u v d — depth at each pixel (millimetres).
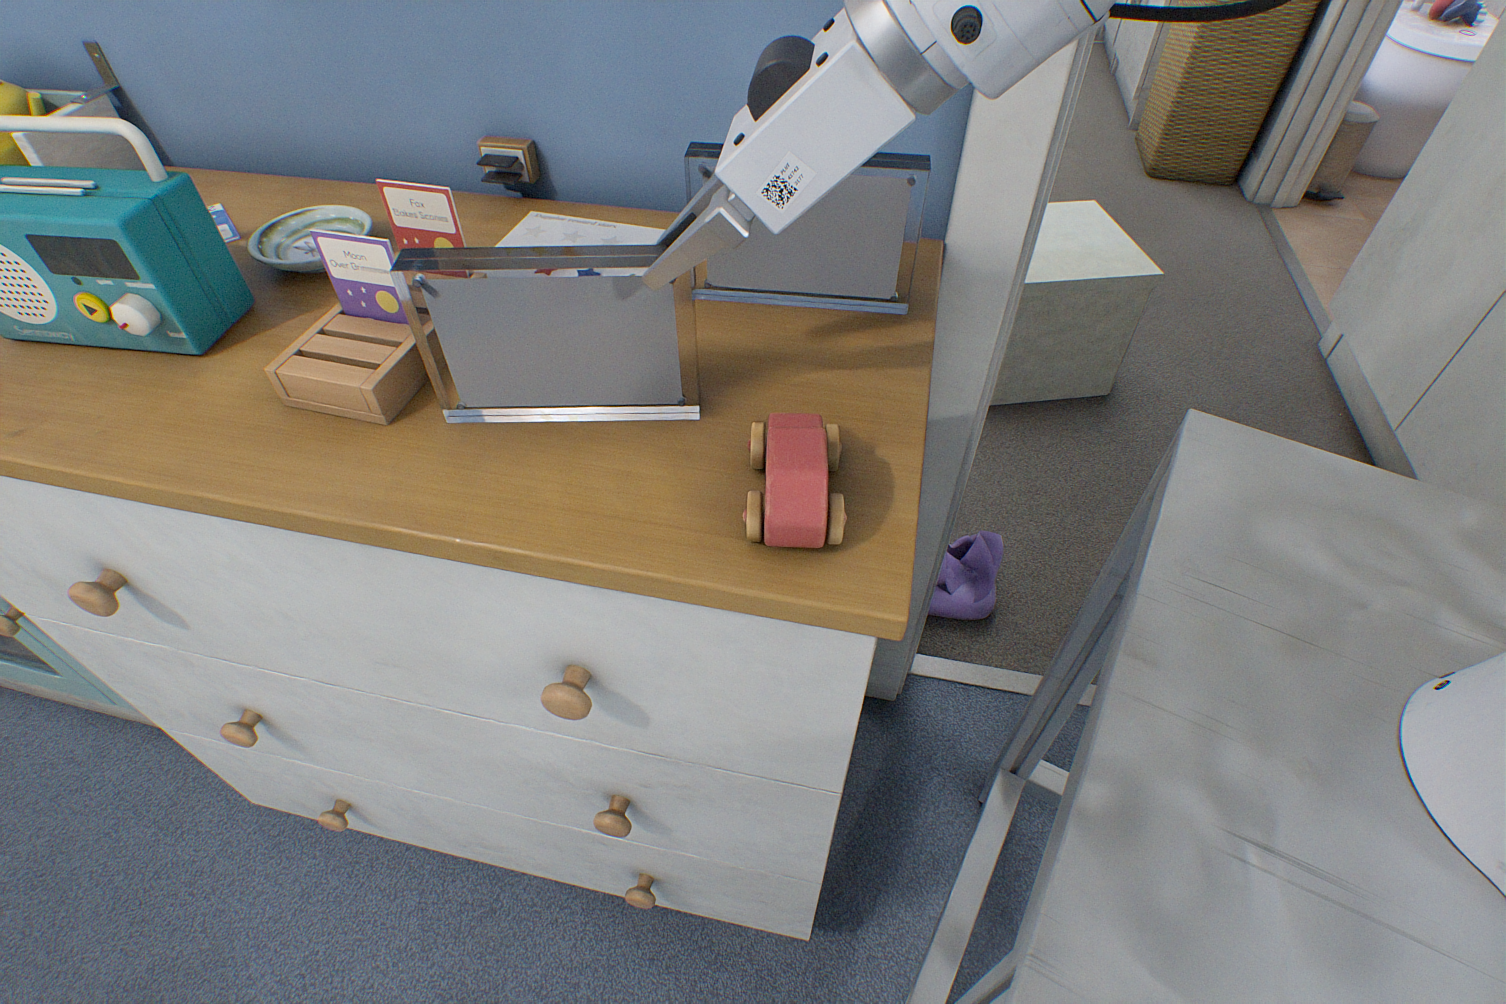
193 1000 929
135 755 1148
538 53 621
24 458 468
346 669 603
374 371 477
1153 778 391
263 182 728
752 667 464
